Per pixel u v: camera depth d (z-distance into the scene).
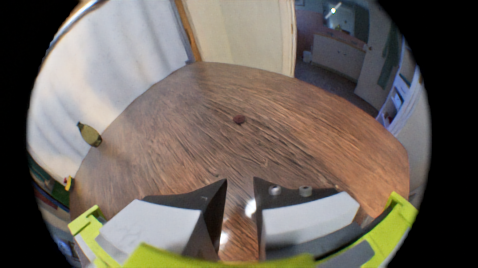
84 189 0.231
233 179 0.187
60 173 0.202
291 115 0.239
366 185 0.113
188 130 0.273
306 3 1.103
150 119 0.346
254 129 0.237
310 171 0.165
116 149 0.306
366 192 0.107
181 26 0.438
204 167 0.210
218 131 0.253
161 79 0.577
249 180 0.181
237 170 0.195
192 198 0.055
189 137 0.260
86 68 0.224
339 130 0.191
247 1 0.439
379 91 0.781
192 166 0.216
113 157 0.286
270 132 0.225
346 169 0.145
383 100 0.770
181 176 0.207
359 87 1.120
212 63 0.527
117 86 0.412
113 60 0.330
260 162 0.195
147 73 0.515
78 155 0.333
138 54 0.416
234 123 0.257
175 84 0.465
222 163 0.208
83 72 0.221
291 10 0.368
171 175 0.212
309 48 2.001
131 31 0.308
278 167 0.183
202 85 0.394
